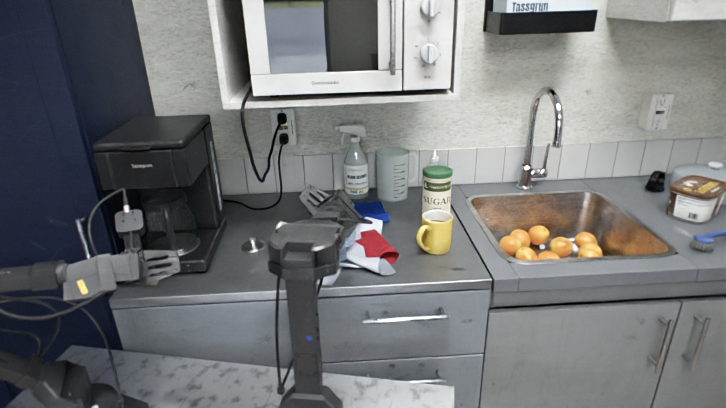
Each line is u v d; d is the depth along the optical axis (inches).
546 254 56.57
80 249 47.30
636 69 61.64
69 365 34.66
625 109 63.71
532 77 61.34
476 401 50.39
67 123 42.29
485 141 64.46
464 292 44.74
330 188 65.67
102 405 34.42
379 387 39.48
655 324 48.41
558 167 66.21
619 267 45.53
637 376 51.14
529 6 52.58
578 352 49.36
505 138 64.44
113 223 47.91
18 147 42.92
